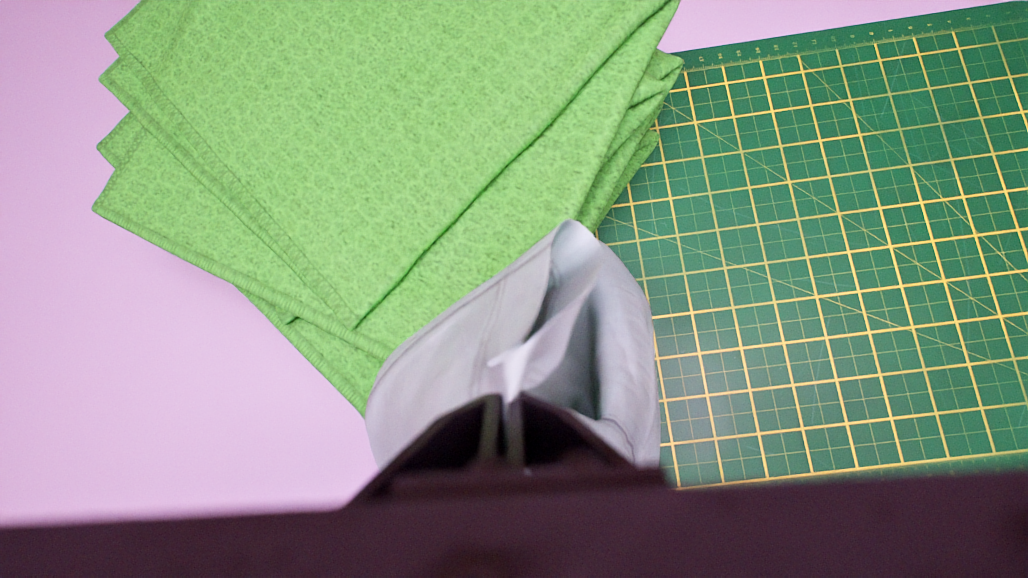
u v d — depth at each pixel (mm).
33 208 388
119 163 299
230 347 354
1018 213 330
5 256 381
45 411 355
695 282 337
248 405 346
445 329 194
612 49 252
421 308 252
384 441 205
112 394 354
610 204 342
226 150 280
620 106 253
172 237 283
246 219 273
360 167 264
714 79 364
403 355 212
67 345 364
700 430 319
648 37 258
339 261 255
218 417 345
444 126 259
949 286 325
